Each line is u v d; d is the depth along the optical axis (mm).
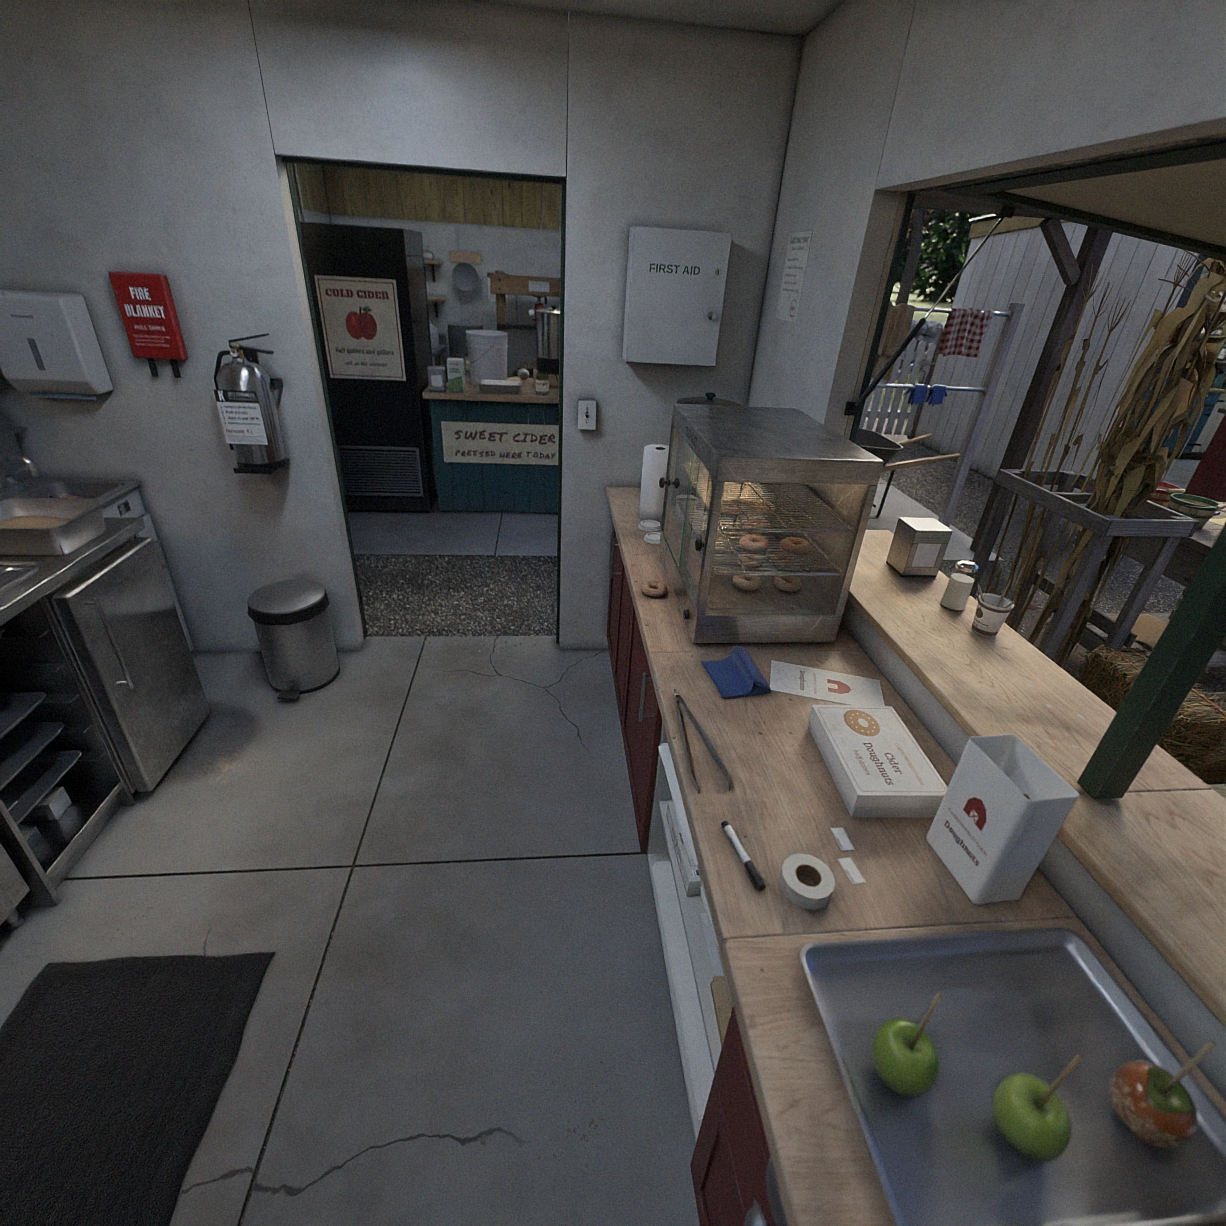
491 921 1878
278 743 2490
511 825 2198
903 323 4311
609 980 1744
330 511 2728
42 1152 1348
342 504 2817
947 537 1751
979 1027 841
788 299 2215
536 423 4520
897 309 4284
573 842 2149
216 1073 1491
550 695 2863
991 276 6467
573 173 2213
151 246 2195
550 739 2602
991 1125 744
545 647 3213
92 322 2291
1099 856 951
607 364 2541
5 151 2031
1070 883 1021
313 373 2460
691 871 1589
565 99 2108
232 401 2291
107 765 2083
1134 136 914
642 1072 1550
